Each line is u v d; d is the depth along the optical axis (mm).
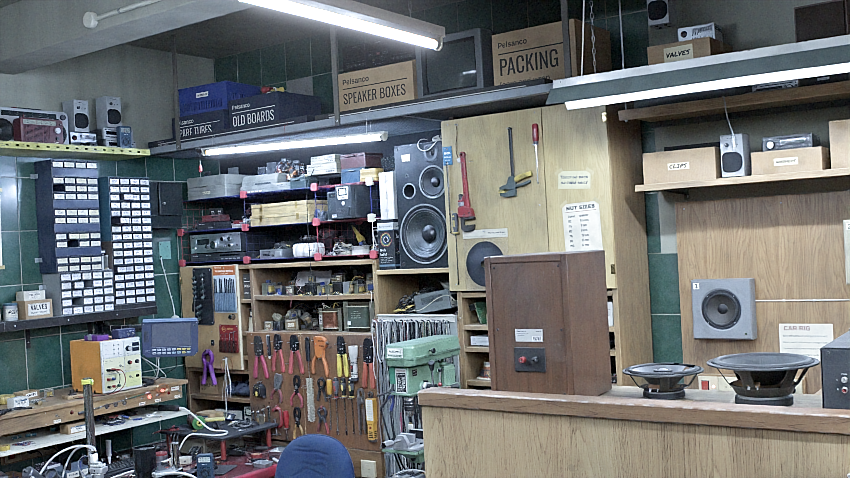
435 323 4200
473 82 4007
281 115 4704
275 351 4855
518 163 3985
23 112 4426
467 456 1778
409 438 3657
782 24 3686
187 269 5265
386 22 2785
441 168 4267
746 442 1465
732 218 3811
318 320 5183
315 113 4912
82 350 4491
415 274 4747
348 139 4253
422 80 4152
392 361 3656
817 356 3629
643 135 4048
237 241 5076
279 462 4233
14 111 4387
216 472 4328
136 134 5146
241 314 5050
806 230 3640
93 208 4696
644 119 3895
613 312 3770
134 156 4844
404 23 2841
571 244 3849
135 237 4914
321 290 4763
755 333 3746
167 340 4639
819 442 1400
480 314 4211
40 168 4577
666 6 3665
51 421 4146
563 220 3867
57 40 3942
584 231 3812
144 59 5212
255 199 5456
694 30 3736
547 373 1857
